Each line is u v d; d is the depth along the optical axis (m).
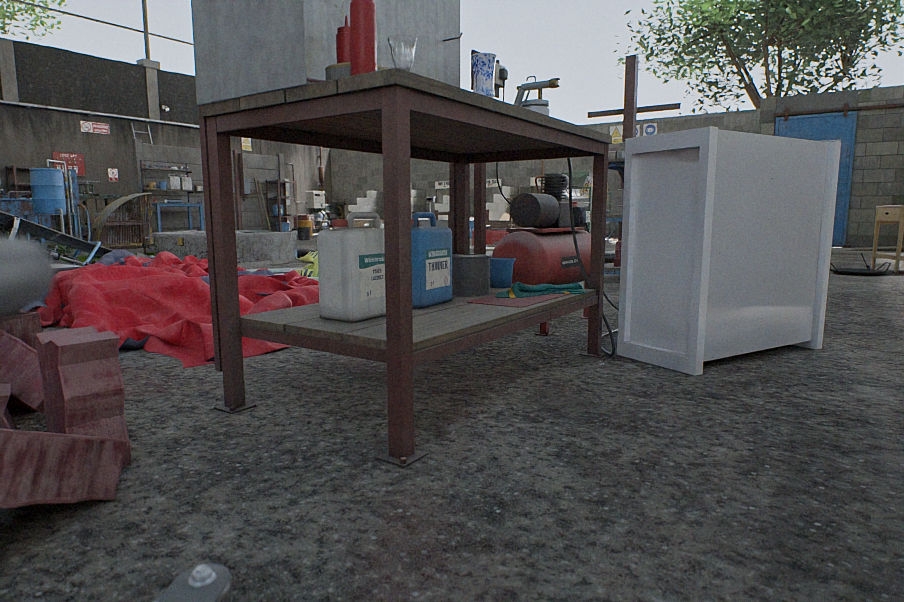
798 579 0.835
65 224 10.039
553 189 2.714
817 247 2.213
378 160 17.237
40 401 1.295
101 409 1.182
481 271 1.968
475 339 1.455
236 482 1.152
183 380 1.869
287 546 0.928
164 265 4.479
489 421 1.490
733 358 2.127
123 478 1.168
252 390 1.761
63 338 1.147
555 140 1.726
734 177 1.910
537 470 1.203
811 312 2.252
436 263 1.750
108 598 0.798
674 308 1.986
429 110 1.219
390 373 1.232
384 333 1.354
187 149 11.029
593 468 1.211
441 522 1.000
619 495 1.093
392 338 1.216
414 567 0.872
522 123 1.552
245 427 1.452
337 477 1.174
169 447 1.326
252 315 1.605
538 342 2.409
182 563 0.881
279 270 5.374
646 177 2.044
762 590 0.811
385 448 1.320
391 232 1.181
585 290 2.107
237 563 0.882
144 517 1.016
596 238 2.114
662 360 2.013
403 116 1.150
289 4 1.242
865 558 0.883
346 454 1.287
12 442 0.853
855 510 1.028
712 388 1.762
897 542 0.925
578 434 1.399
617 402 1.636
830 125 8.972
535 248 2.444
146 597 0.801
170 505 1.059
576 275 2.771
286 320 1.527
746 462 1.234
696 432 1.407
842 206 9.020
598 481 1.151
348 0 1.860
